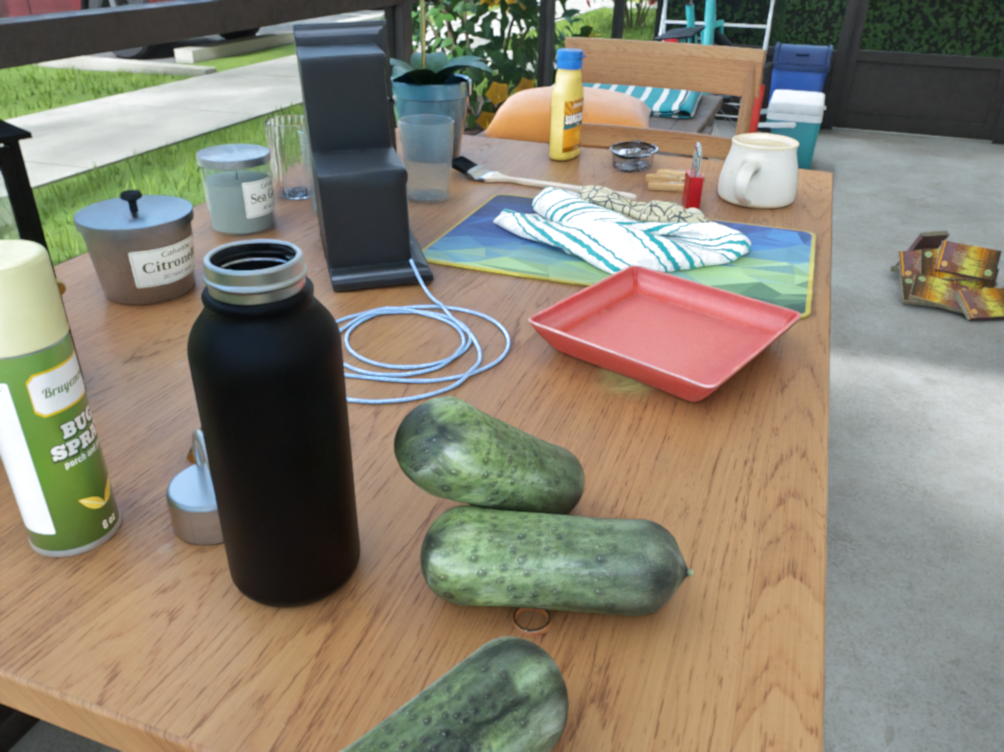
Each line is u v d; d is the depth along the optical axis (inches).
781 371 27.28
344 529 17.18
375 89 33.45
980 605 57.41
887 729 48.34
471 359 27.67
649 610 16.71
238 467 15.44
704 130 93.28
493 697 13.10
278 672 15.99
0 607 17.37
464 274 34.40
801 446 23.32
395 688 15.70
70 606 17.43
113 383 25.83
